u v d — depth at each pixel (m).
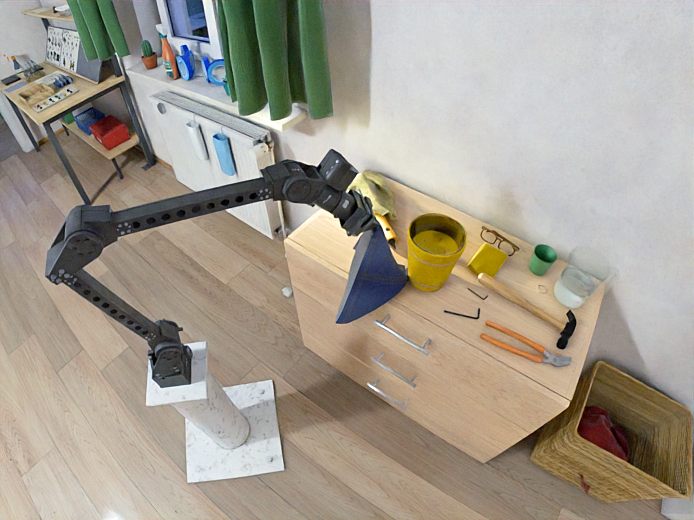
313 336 1.476
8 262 2.017
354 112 1.259
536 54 0.779
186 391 0.927
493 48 0.838
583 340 0.874
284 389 1.545
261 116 1.370
